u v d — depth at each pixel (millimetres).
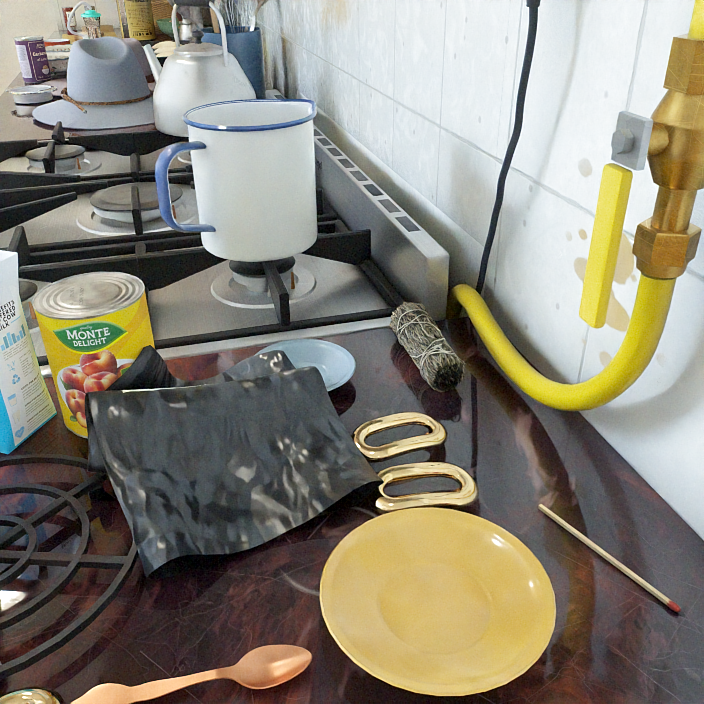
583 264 505
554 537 429
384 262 776
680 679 346
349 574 390
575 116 490
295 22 1310
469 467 487
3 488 452
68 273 718
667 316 427
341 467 467
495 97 598
